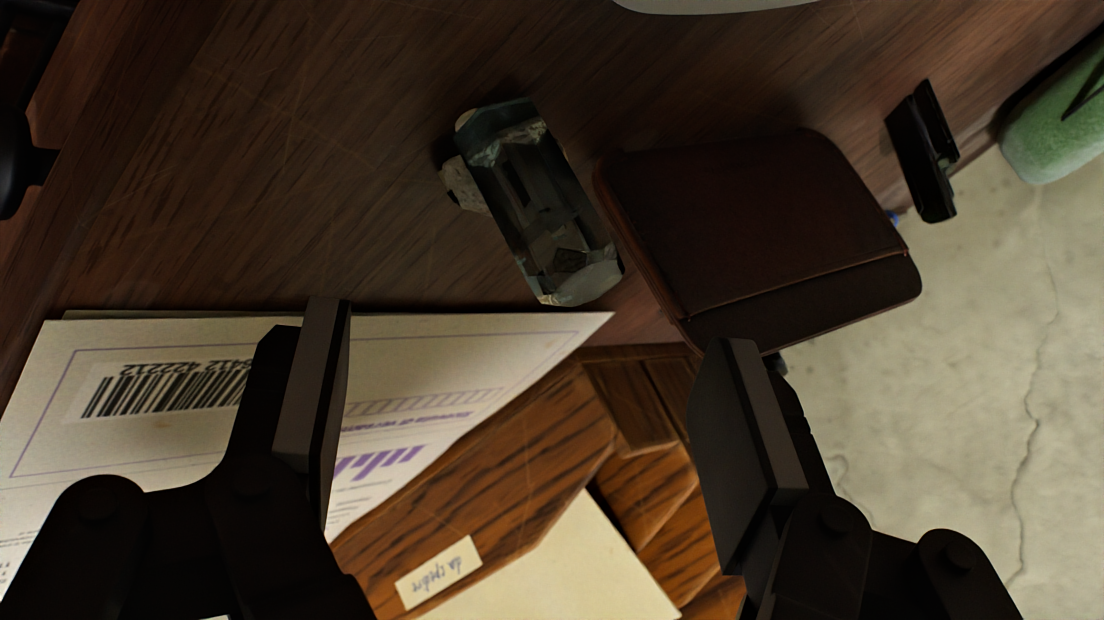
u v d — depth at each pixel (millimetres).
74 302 173
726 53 208
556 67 182
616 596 391
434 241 225
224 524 99
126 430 226
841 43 230
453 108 179
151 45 137
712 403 149
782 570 109
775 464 126
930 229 408
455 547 395
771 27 206
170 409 228
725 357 145
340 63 151
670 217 218
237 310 209
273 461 109
